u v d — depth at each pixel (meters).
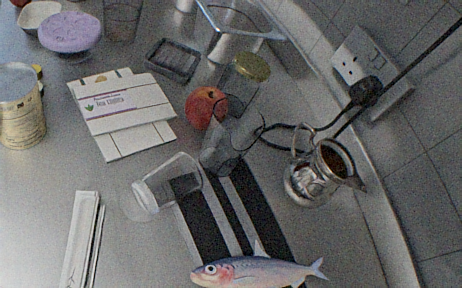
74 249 0.354
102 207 0.387
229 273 0.312
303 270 0.333
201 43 0.503
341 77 0.387
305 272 0.333
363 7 0.298
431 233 0.258
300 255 0.357
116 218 0.386
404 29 0.245
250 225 0.374
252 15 0.478
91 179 0.410
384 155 0.331
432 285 0.254
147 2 0.608
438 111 0.228
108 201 0.396
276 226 0.372
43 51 0.528
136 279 0.353
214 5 0.501
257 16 0.465
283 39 0.410
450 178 0.225
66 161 0.422
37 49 0.531
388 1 0.254
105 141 0.427
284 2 0.470
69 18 0.469
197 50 0.530
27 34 0.554
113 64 0.508
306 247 0.361
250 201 0.389
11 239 0.377
